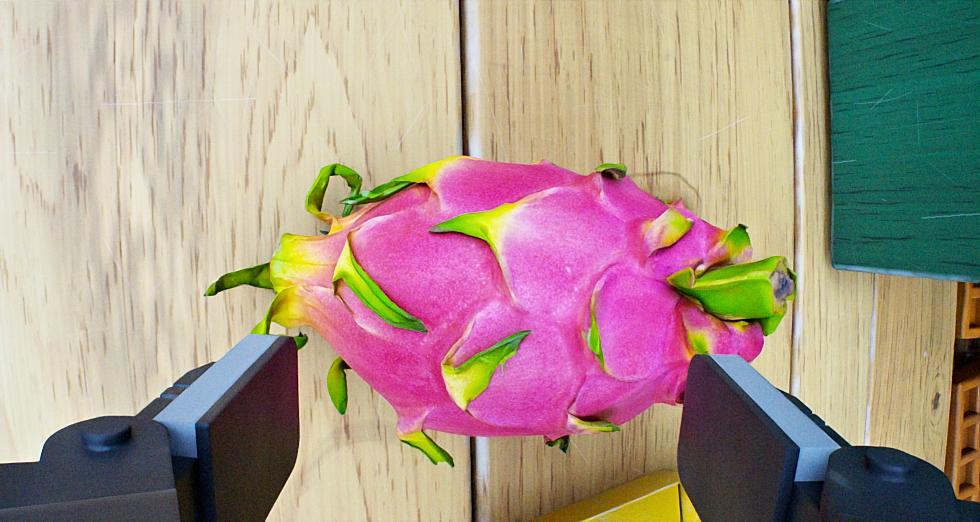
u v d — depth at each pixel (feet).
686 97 0.831
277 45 0.639
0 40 0.543
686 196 0.840
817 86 0.923
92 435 0.199
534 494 0.785
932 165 0.767
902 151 0.803
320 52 0.656
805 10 0.906
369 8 0.671
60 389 0.583
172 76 0.604
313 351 0.674
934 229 0.770
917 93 0.776
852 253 0.886
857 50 0.851
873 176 0.846
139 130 0.596
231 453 0.256
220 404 0.251
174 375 0.623
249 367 0.293
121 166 0.592
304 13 0.646
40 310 0.573
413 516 0.728
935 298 1.073
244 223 0.640
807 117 0.918
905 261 0.810
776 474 0.239
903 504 0.186
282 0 0.637
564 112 0.765
